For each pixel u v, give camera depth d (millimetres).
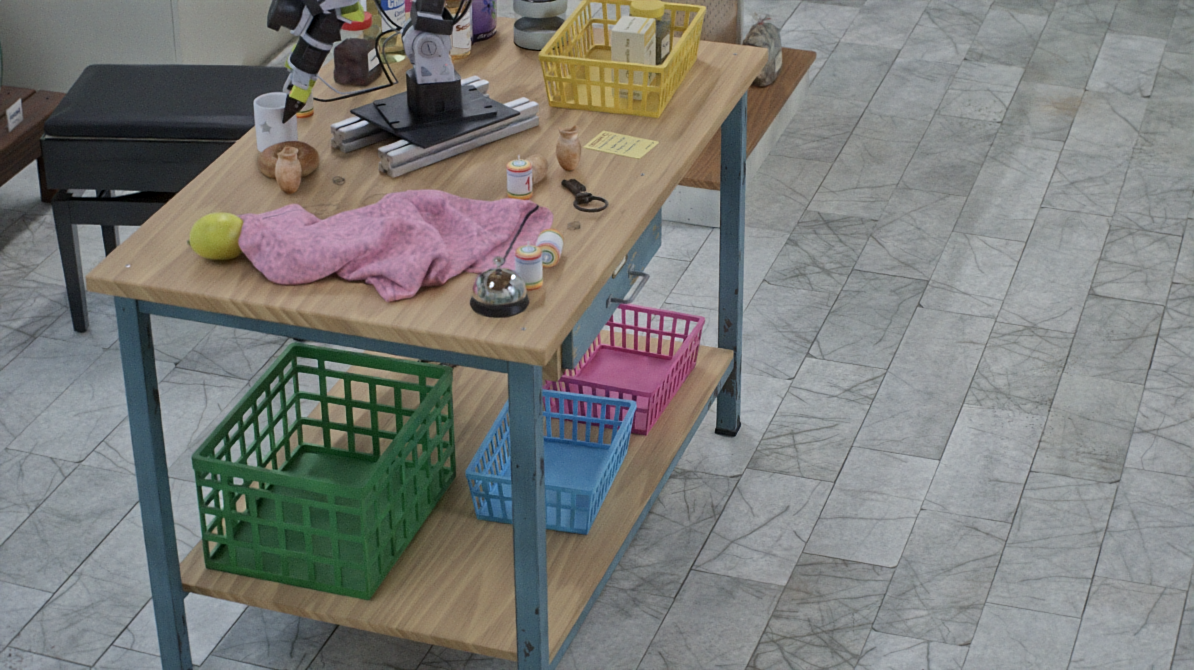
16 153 5352
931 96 6163
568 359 3520
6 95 5533
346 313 3429
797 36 6537
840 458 4584
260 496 3798
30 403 4783
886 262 5319
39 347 4993
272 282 3516
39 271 5308
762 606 4150
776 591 4190
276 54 6449
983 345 4978
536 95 4134
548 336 3364
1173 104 6127
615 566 3982
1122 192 5644
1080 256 5342
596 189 3793
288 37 6523
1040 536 4333
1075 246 5387
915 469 4546
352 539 3779
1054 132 5959
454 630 3757
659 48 4179
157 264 3572
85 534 4355
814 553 4295
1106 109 6092
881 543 4321
